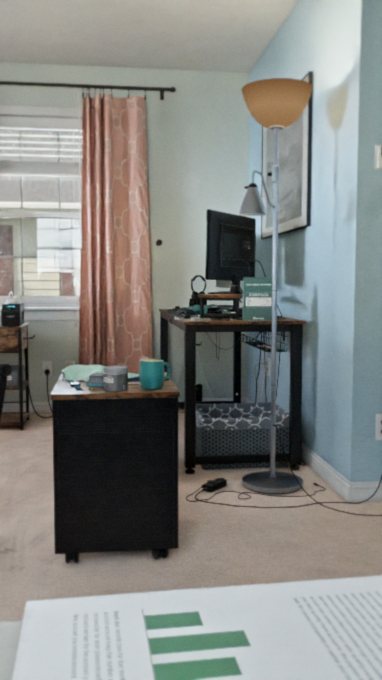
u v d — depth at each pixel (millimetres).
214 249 3357
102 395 2108
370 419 2826
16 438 3988
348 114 2823
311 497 2836
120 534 2153
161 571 2148
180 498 2877
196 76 4718
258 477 3066
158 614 407
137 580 2083
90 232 4541
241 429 3301
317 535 2457
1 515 2665
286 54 3784
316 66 3247
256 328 3243
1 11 3703
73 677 342
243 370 4934
